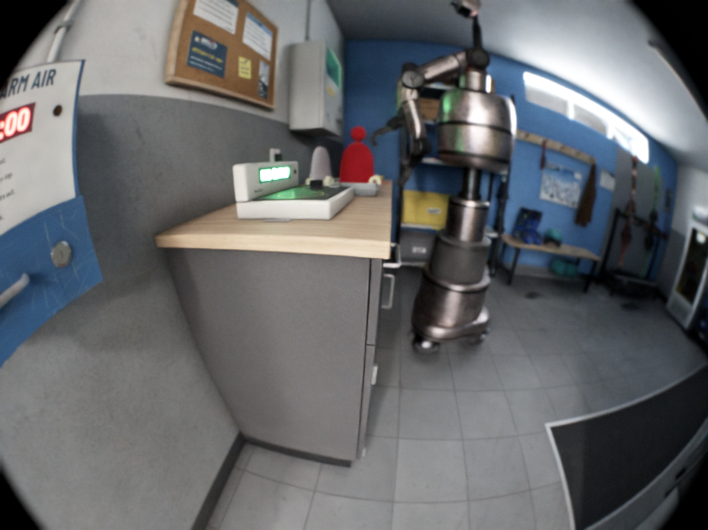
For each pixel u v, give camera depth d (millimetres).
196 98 452
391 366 1330
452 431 933
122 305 364
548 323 1622
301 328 488
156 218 439
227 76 512
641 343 1162
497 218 2161
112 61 168
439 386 1184
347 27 1469
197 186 558
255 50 583
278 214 491
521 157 1994
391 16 1234
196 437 570
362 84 1965
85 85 142
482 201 1071
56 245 136
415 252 2335
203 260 455
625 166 1554
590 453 606
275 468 778
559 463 638
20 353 108
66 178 137
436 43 1605
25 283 84
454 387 1170
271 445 818
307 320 476
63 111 90
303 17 834
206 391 649
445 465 785
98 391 277
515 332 1555
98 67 145
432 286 1247
